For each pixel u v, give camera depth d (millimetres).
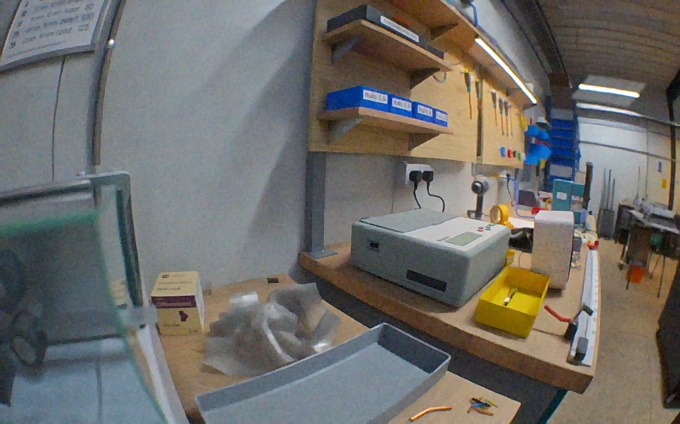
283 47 627
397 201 1012
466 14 1158
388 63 790
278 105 657
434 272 498
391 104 634
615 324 1400
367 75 751
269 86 630
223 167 599
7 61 140
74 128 347
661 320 929
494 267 579
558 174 2859
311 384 348
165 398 131
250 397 304
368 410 301
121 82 398
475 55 1105
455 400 308
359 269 665
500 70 1227
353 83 725
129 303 181
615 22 1672
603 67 3200
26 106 237
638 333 1137
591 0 1592
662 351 756
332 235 843
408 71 853
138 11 366
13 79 180
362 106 575
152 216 506
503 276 531
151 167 488
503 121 1521
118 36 357
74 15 248
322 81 661
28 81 221
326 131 699
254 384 306
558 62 2589
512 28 1787
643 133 3069
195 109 527
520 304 463
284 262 750
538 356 306
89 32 297
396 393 332
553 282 487
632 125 3285
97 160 387
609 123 3748
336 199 829
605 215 4080
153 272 520
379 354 423
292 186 727
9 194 90
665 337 739
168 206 528
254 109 619
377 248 601
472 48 1029
